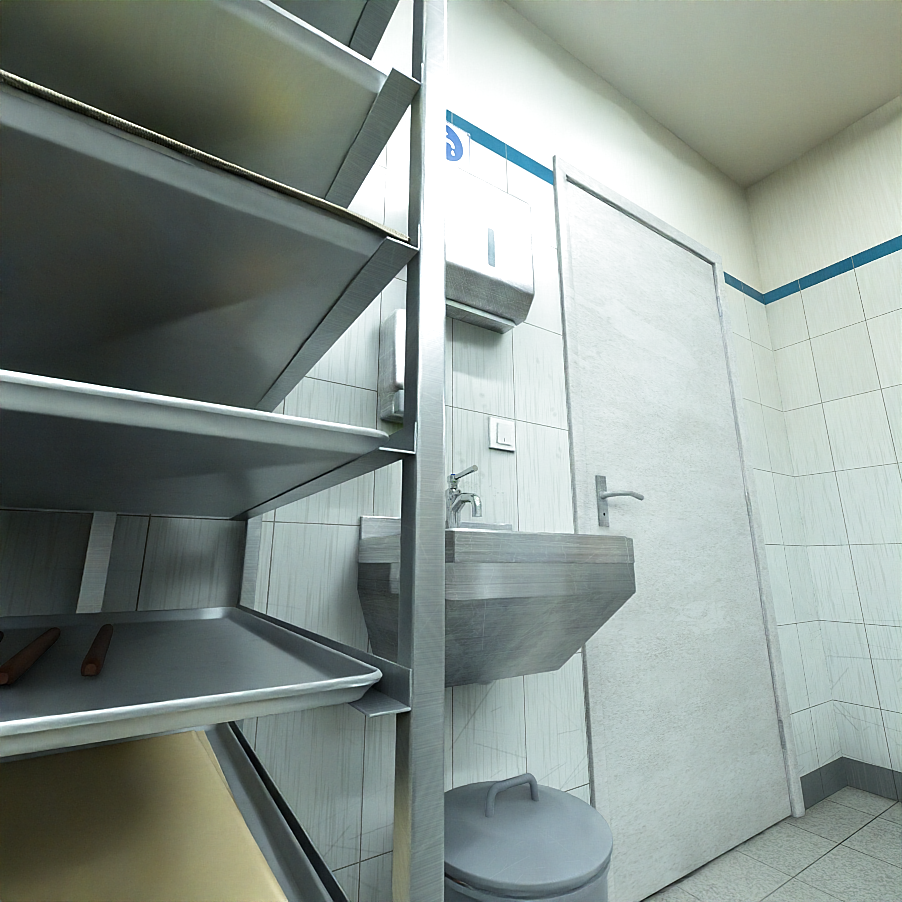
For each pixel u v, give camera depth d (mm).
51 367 610
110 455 353
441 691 313
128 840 430
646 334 1717
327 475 421
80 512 752
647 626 1411
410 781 293
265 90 425
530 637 823
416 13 452
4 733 217
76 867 391
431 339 366
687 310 1909
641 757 1294
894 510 1826
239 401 737
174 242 373
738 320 2132
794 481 2114
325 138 473
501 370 1297
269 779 534
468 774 1014
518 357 1342
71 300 455
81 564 740
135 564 776
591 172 1730
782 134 2158
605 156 1803
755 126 2118
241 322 496
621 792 1232
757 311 2259
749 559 1789
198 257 391
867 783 1792
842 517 1959
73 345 548
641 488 1526
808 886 1263
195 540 829
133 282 426
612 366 1571
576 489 1343
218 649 500
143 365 603
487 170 1428
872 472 1896
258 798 513
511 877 651
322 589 928
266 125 459
